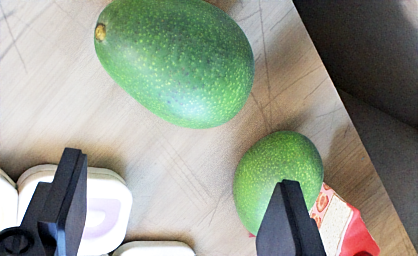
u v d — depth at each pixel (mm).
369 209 478
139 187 339
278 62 321
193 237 395
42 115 276
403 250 561
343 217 380
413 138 694
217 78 233
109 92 284
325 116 371
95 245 332
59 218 119
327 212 398
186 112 245
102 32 224
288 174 306
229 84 239
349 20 605
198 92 235
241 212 347
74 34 255
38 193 136
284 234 137
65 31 253
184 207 369
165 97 238
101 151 307
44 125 280
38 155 291
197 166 349
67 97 276
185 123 257
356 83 749
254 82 323
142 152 321
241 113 335
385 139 724
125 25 220
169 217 369
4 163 285
